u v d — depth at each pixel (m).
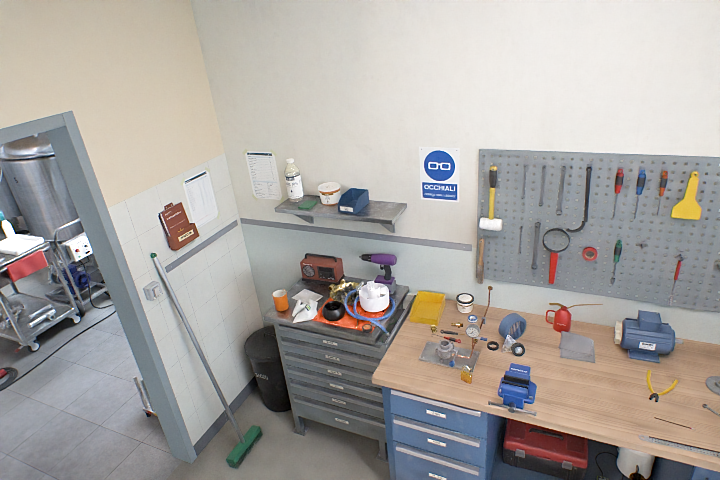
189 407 2.892
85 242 4.401
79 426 3.329
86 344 4.178
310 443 3.019
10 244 4.128
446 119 2.253
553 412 1.940
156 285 2.493
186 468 2.938
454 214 2.458
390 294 2.721
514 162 2.193
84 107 2.076
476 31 2.029
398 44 2.189
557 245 2.286
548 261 2.342
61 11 1.941
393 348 2.381
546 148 2.125
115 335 4.258
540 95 2.038
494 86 2.098
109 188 2.231
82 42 2.035
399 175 2.489
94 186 2.158
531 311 2.527
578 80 1.954
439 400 2.117
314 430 3.107
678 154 1.925
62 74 1.974
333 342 2.550
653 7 1.748
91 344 4.171
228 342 3.158
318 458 2.914
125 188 2.309
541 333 2.378
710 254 2.025
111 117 2.198
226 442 3.087
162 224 2.526
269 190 2.898
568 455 2.371
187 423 2.892
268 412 3.282
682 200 1.946
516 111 2.107
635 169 1.998
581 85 1.957
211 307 2.967
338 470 2.827
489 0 1.957
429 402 2.133
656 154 1.957
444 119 2.257
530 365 2.188
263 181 2.886
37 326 4.210
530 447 2.437
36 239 4.132
